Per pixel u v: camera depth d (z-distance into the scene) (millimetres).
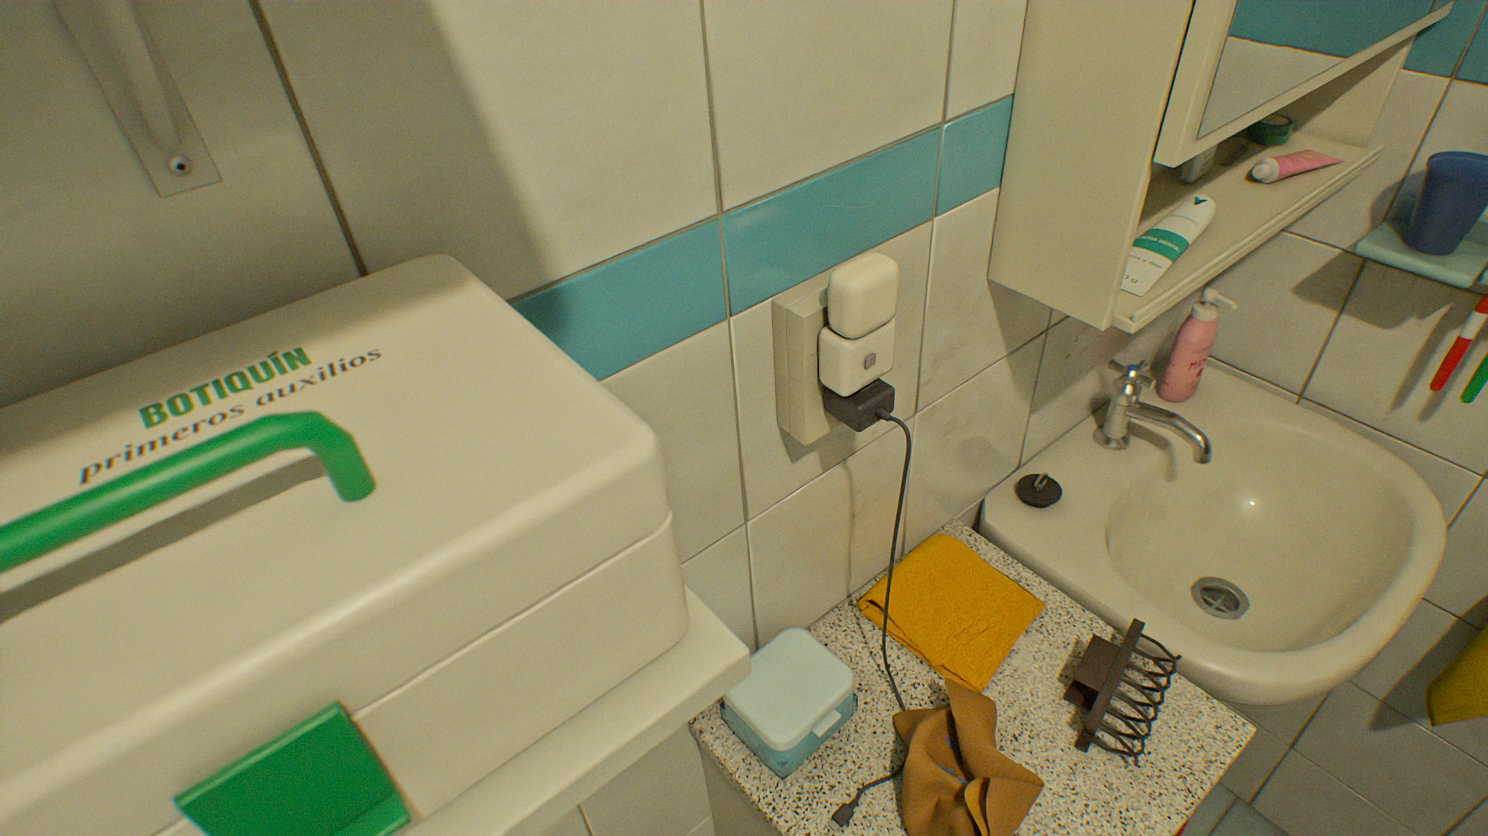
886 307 535
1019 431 939
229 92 312
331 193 354
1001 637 797
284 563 228
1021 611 819
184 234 324
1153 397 1073
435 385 288
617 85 414
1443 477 977
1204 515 1059
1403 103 850
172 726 196
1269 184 818
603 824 755
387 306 330
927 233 644
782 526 710
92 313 317
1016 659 786
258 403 284
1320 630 897
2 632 214
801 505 713
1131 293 679
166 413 282
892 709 754
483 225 403
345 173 352
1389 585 835
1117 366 960
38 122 281
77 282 310
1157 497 1027
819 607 827
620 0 394
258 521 241
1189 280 678
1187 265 709
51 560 233
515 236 417
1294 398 1075
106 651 208
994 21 575
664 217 472
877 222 597
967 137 618
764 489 666
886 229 608
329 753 221
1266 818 1447
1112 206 604
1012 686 765
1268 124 878
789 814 686
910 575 841
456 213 391
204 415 280
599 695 302
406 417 275
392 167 363
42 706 196
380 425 272
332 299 337
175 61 297
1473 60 793
